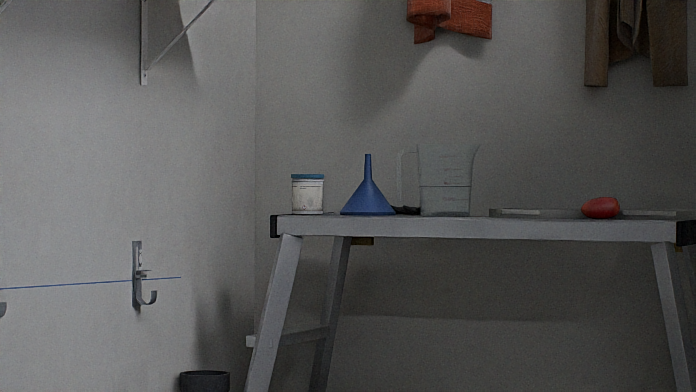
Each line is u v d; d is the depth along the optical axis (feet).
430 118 12.746
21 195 10.431
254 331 13.310
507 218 11.479
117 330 11.463
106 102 11.308
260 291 13.287
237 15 13.002
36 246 10.583
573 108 12.335
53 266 10.756
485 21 12.478
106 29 11.299
